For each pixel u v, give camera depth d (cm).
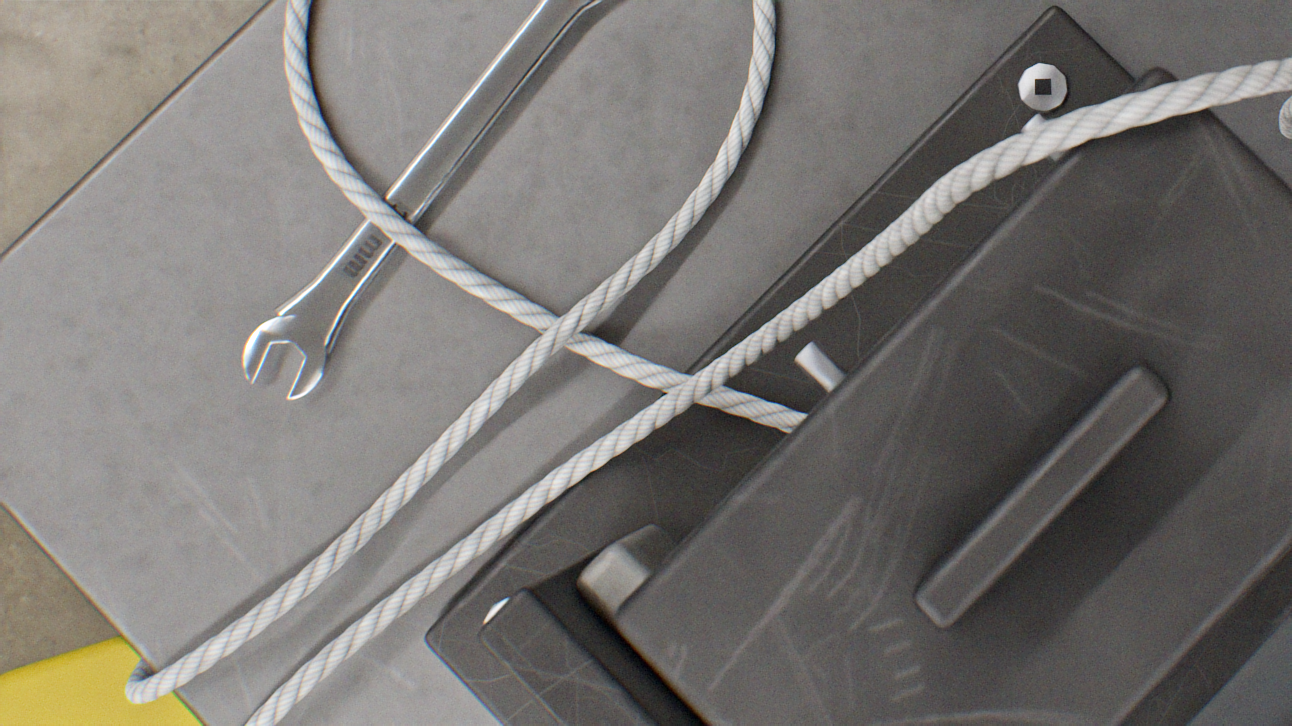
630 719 43.1
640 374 56.6
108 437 57.8
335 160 58.1
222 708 56.7
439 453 57.1
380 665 56.8
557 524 56.2
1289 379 39.8
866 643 39.1
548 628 43.4
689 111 59.1
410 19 59.6
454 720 56.6
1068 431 38.1
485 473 57.6
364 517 56.8
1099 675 39.0
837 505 39.5
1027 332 40.0
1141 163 40.5
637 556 46.3
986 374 39.8
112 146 149.4
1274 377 39.8
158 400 57.9
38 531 57.4
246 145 59.0
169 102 59.3
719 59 59.4
